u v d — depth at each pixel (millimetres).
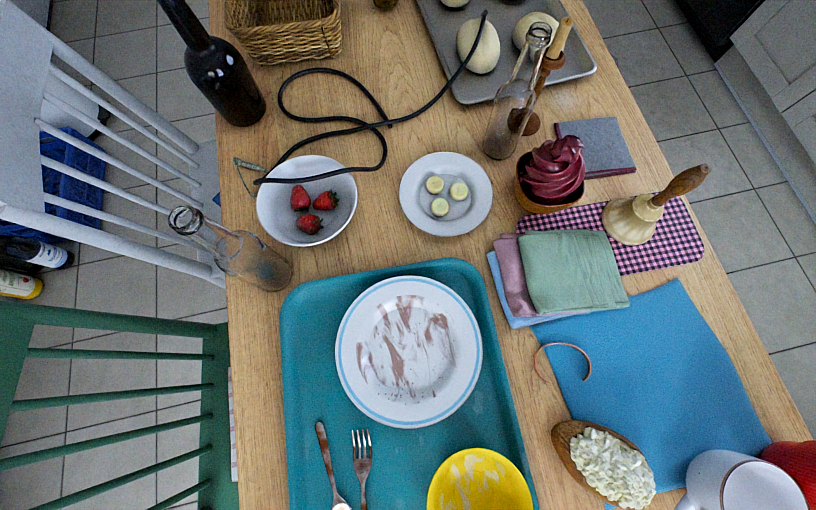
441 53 638
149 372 1213
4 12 548
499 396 465
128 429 1158
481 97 627
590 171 574
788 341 1221
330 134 601
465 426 460
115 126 1535
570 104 622
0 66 528
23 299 1299
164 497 1096
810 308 1255
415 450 452
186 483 1108
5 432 1160
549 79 638
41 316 475
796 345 1216
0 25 538
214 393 764
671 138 1485
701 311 506
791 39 1259
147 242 1363
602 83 635
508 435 451
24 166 517
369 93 625
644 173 577
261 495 441
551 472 445
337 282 506
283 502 439
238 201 570
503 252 512
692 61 1610
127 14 1743
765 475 406
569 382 476
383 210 562
